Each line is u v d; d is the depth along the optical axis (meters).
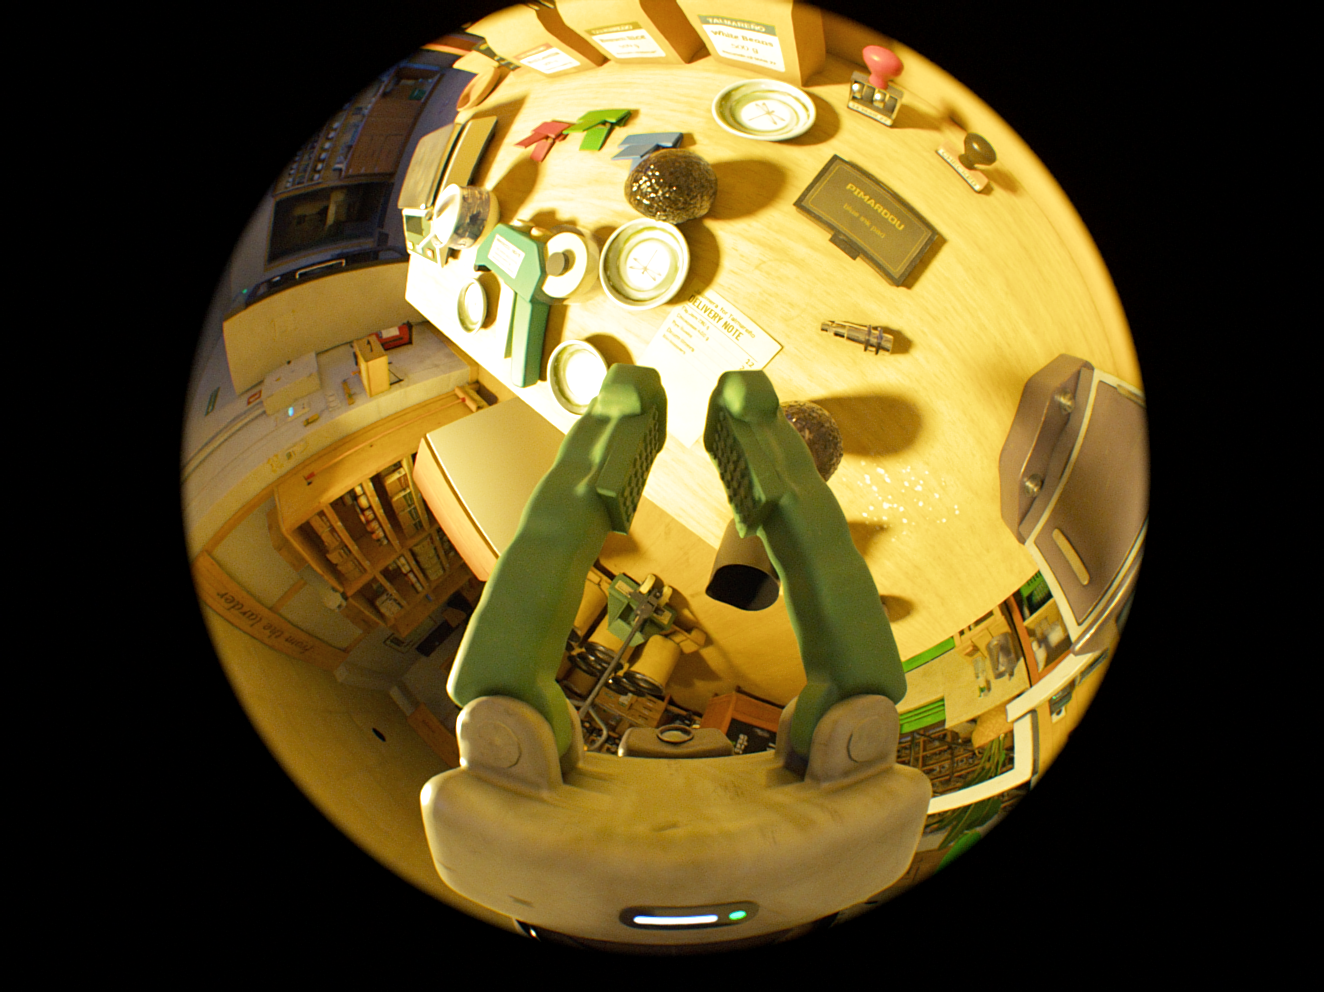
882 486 0.236
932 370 0.168
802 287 0.192
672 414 0.302
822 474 0.172
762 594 0.273
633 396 0.068
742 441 0.067
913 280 0.141
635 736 0.057
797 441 0.069
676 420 0.304
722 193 0.172
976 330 0.126
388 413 1.173
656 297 0.237
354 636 1.338
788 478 0.062
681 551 1.660
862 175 0.103
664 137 0.143
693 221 0.197
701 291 0.229
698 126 0.134
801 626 0.051
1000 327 0.107
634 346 0.283
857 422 0.224
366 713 0.964
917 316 0.155
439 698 2.558
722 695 2.338
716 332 0.243
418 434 1.254
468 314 0.349
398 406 1.226
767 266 0.195
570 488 0.060
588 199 0.214
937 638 0.267
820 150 0.112
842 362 0.207
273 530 0.394
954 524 0.206
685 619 2.005
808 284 0.189
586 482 0.059
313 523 0.638
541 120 0.154
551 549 0.052
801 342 0.216
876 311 0.172
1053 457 0.083
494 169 0.212
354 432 0.967
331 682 0.779
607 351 0.298
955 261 0.108
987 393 0.142
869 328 0.168
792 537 0.055
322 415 0.744
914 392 0.185
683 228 0.204
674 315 0.251
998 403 0.137
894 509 0.239
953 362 0.153
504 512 1.129
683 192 0.141
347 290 0.824
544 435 1.433
